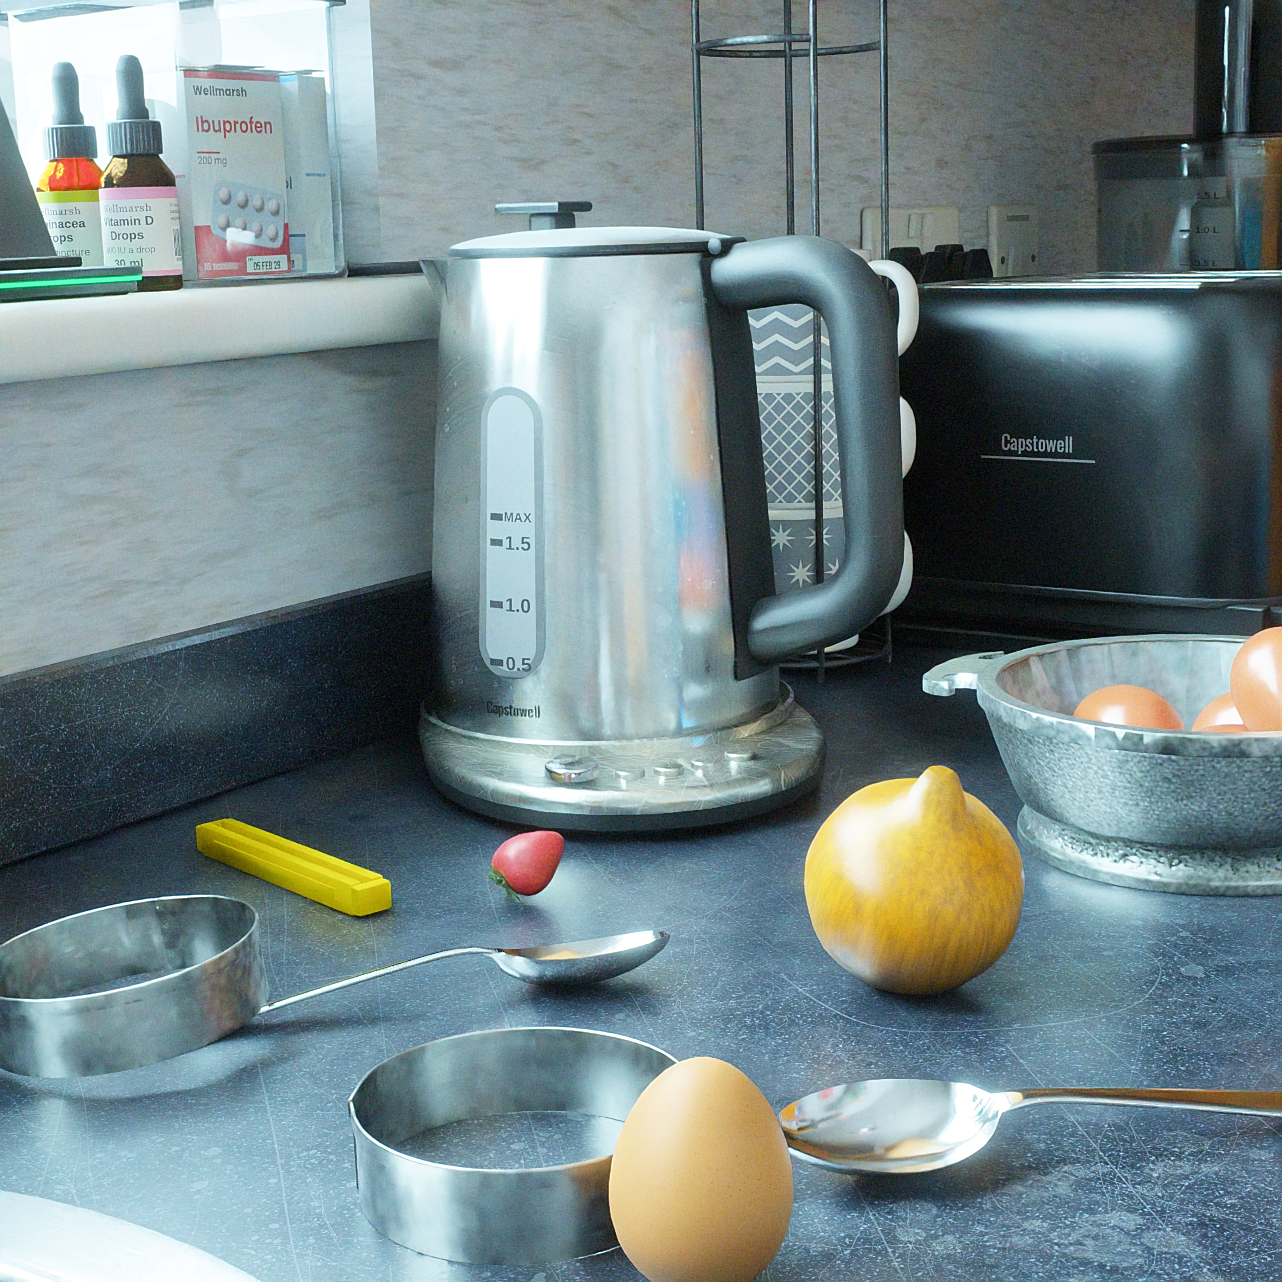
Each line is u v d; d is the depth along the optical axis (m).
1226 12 1.412
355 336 0.941
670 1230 0.459
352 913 0.753
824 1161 0.522
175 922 0.686
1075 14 1.689
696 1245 0.458
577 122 1.126
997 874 0.640
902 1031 0.633
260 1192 0.539
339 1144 0.566
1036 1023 0.635
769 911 0.746
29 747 0.826
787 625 0.902
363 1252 0.505
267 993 0.649
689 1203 0.457
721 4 1.237
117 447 0.873
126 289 0.856
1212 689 0.879
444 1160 0.554
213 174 0.920
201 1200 0.535
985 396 1.160
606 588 0.879
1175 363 1.096
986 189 1.574
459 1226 0.497
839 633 0.896
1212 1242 0.497
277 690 0.943
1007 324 1.150
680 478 0.882
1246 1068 0.597
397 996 0.674
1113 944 0.701
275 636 0.939
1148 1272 0.484
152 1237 0.511
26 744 0.824
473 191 1.057
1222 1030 0.625
